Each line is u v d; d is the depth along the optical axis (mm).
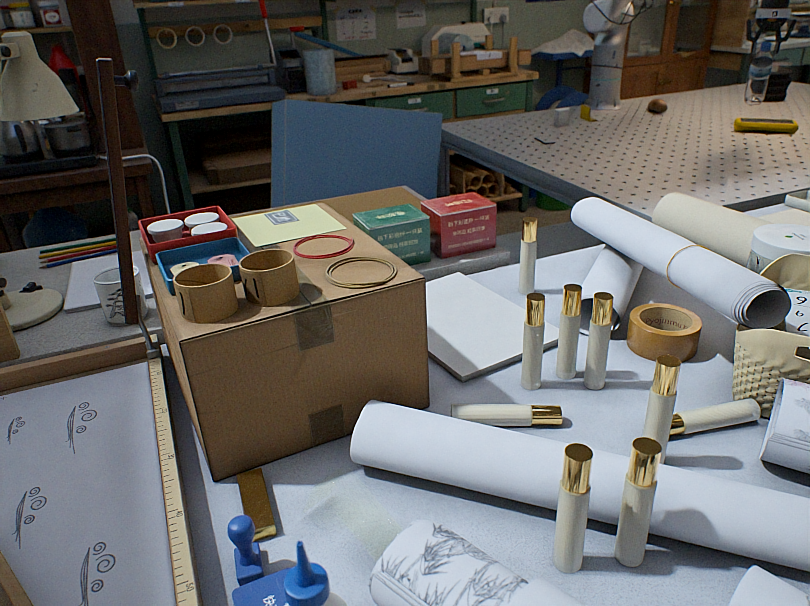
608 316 841
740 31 4052
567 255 1321
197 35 3366
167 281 757
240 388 724
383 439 727
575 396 883
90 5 2334
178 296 696
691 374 918
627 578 616
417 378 842
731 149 2034
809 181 1706
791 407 701
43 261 1357
